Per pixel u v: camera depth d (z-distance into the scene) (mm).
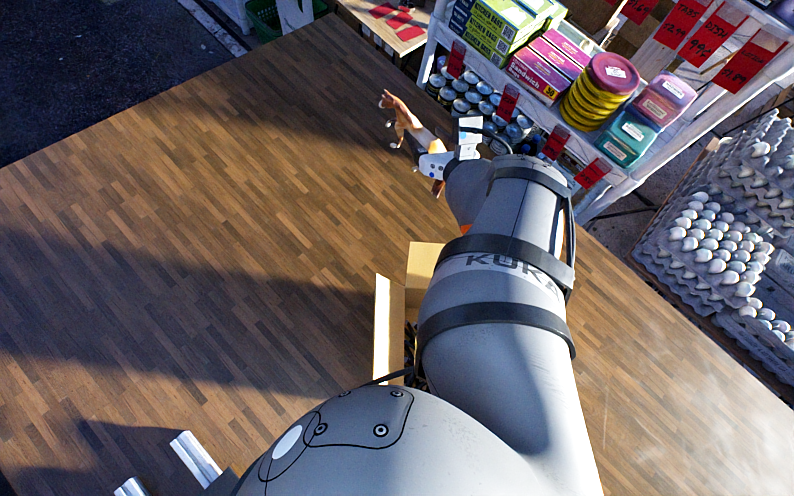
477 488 164
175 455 726
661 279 1238
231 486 692
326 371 833
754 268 1137
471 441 185
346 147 1080
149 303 825
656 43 1648
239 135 1034
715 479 887
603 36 2452
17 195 867
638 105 1087
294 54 1187
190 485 711
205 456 714
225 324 835
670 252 1150
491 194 418
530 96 1138
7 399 715
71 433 711
